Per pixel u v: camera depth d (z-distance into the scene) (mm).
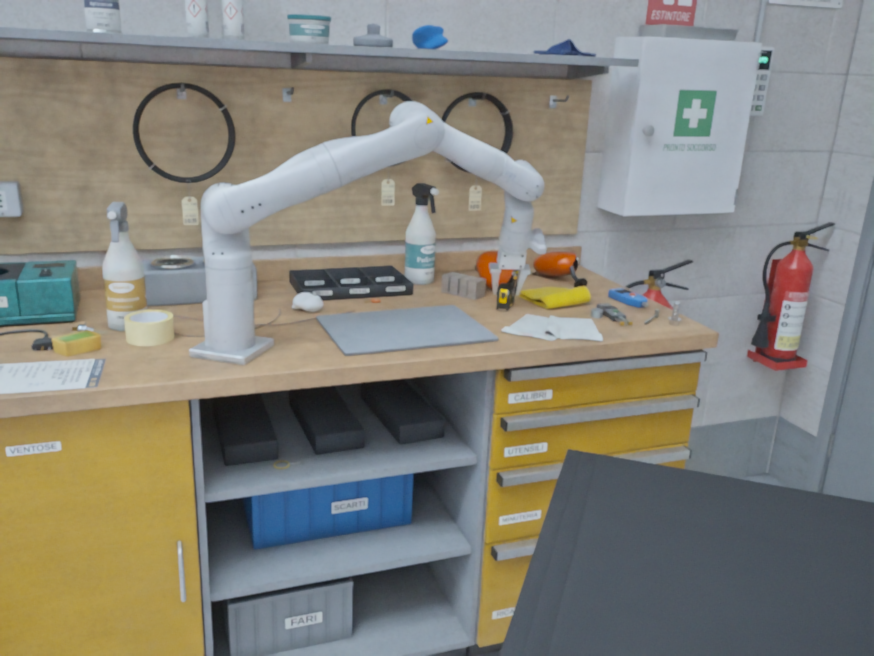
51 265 1833
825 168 2739
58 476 1502
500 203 2345
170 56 1937
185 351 1641
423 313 1922
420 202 2149
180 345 1674
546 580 827
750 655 735
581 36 2282
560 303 2022
